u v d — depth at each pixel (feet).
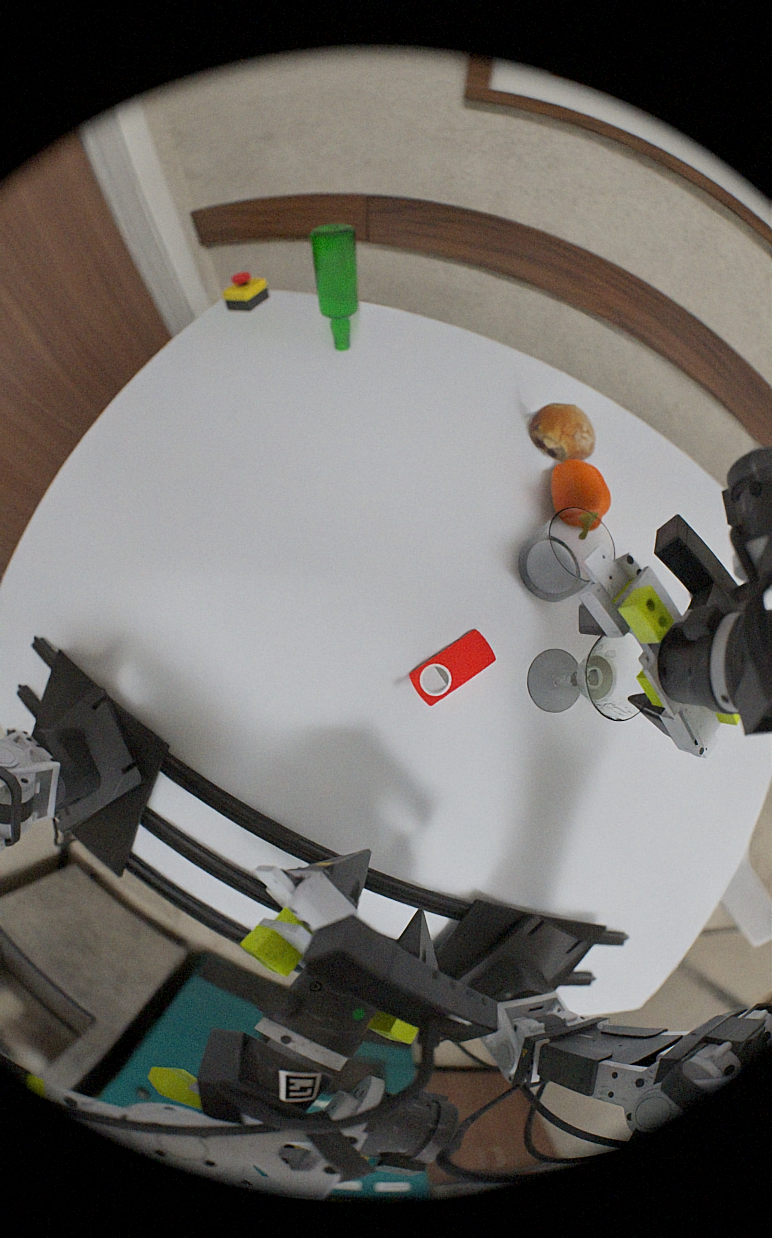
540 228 0.901
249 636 1.267
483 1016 0.338
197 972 2.373
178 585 1.306
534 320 1.553
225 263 1.748
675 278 0.710
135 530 1.357
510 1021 0.633
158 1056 0.925
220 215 1.195
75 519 1.381
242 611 1.285
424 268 1.497
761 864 2.795
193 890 1.072
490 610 1.283
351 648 1.259
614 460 1.426
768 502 0.289
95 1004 1.127
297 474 1.392
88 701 1.099
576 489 1.150
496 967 0.887
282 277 1.856
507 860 1.105
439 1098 0.215
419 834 1.134
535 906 1.056
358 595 1.294
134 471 1.421
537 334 1.645
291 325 1.611
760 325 0.524
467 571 1.310
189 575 1.313
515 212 0.863
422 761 1.185
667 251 0.587
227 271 1.841
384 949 0.397
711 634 0.444
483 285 1.467
